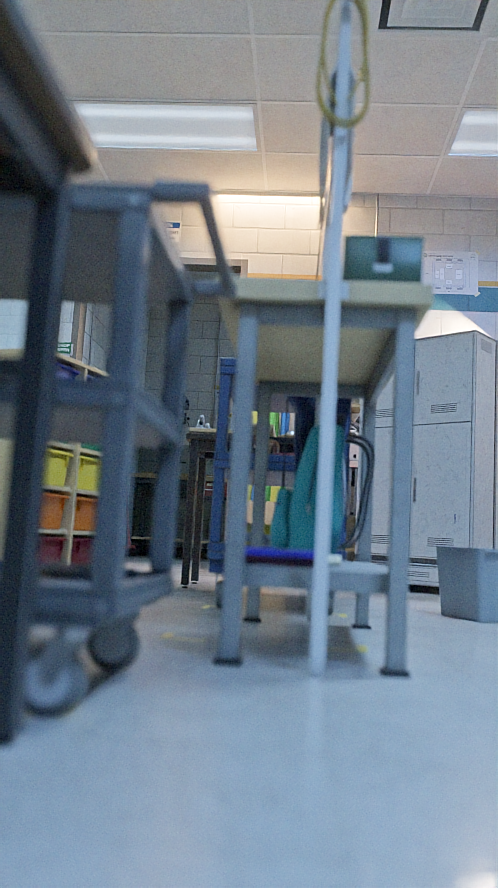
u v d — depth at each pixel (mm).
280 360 2111
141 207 1057
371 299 1553
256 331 1590
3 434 1391
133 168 5527
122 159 5402
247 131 4928
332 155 2060
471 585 2720
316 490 2062
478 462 4062
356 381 2329
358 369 2166
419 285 1551
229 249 5721
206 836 645
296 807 728
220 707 1130
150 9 3830
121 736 941
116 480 1008
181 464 8098
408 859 622
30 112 843
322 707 1170
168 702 1143
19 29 723
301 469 2111
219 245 1230
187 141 5098
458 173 5324
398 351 1565
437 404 4212
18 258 1274
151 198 1064
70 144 933
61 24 3984
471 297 5557
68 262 1279
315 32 3933
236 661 1491
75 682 1005
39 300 932
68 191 966
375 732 1034
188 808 708
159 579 1271
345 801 752
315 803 742
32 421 911
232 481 1549
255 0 3724
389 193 5681
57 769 800
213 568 2612
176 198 1060
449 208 5662
